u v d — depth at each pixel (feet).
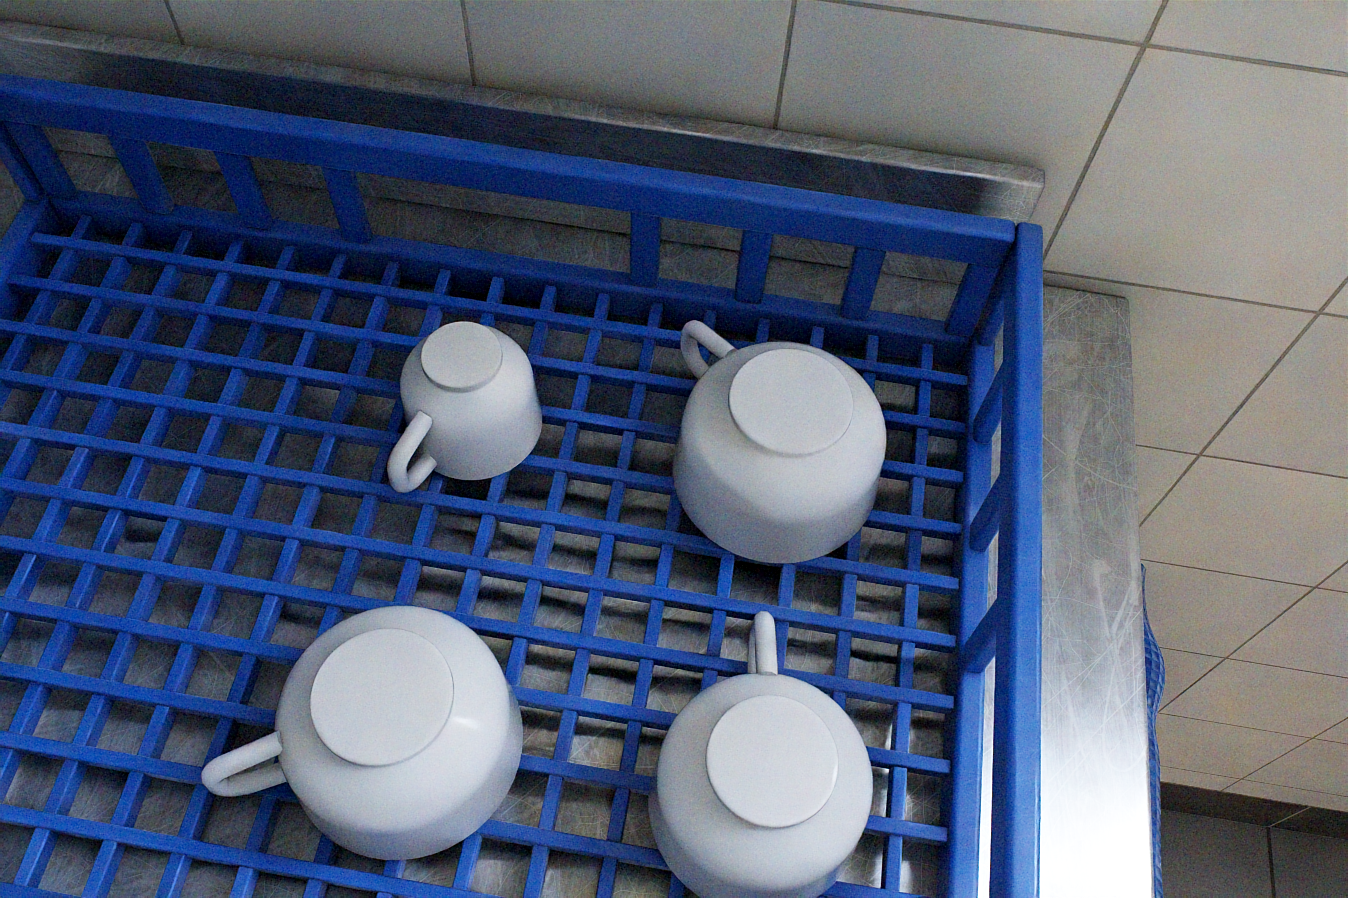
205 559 1.712
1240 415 2.307
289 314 1.939
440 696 1.359
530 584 1.647
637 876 1.510
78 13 1.894
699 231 2.010
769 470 1.553
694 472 1.613
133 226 1.947
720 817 1.312
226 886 1.485
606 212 2.007
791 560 1.665
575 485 1.796
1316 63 1.599
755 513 1.574
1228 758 3.941
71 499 1.681
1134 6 1.572
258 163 2.045
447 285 1.914
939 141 1.832
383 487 1.709
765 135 1.823
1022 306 1.588
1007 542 1.428
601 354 1.921
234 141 1.740
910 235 1.678
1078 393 1.917
